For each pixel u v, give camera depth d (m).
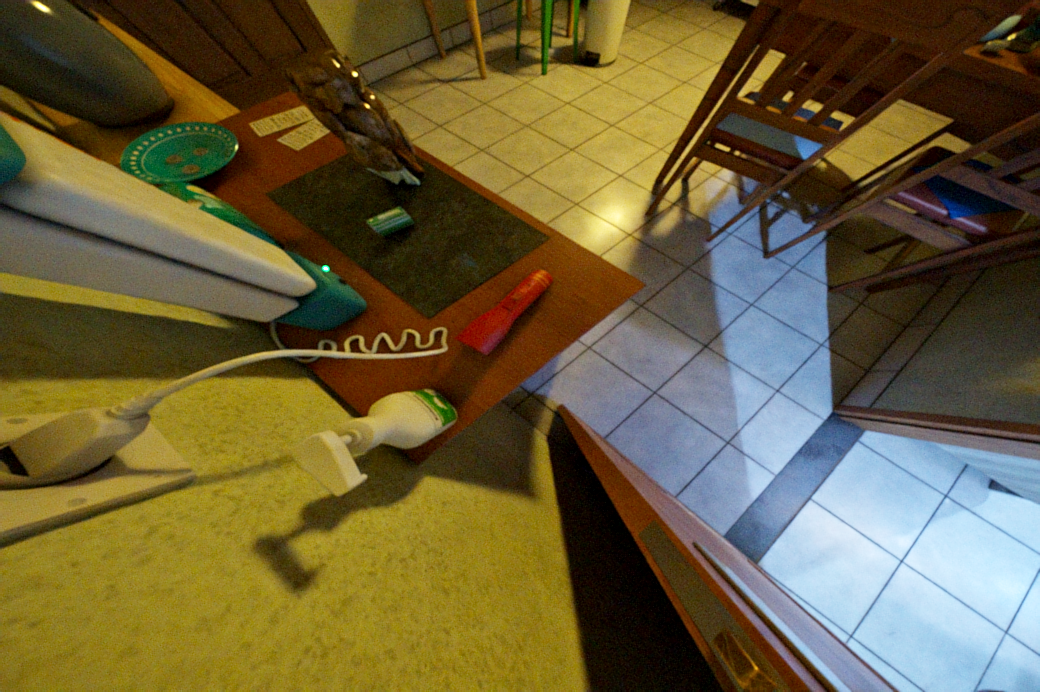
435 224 0.397
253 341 0.324
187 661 0.104
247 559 0.143
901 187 0.817
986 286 1.086
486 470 0.426
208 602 0.121
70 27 0.391
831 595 0.887
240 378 0.256
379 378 0.327
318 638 0.134
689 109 1.622
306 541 0.169
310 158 0.439
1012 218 0.820
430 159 0.440
